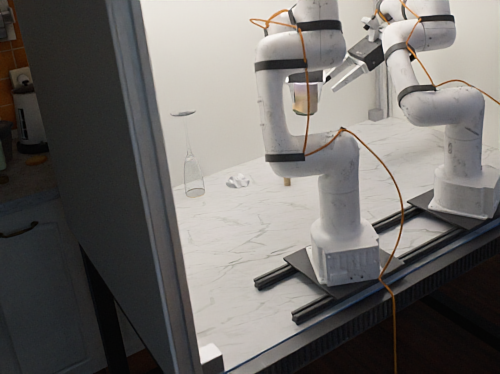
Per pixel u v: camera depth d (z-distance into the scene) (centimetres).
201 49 155.7
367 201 141.2
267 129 103.0
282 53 102.6
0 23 193.2
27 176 173.8
